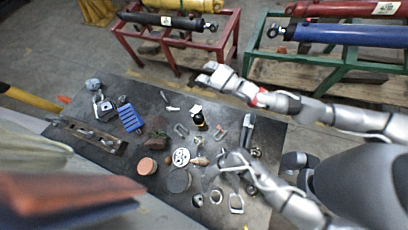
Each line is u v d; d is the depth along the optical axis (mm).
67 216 183
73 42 2902
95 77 1057
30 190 154
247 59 1305
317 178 545
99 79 1041
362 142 1340
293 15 1235
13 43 3231
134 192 274
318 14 1173
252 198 577
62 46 2901
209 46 1376
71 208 201
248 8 2422
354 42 992
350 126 388
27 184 162
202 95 1861
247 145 629
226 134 705
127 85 971
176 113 809
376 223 331
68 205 169
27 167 305
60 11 3531
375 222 333
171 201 624
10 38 3343
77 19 3255
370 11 1065
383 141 371
